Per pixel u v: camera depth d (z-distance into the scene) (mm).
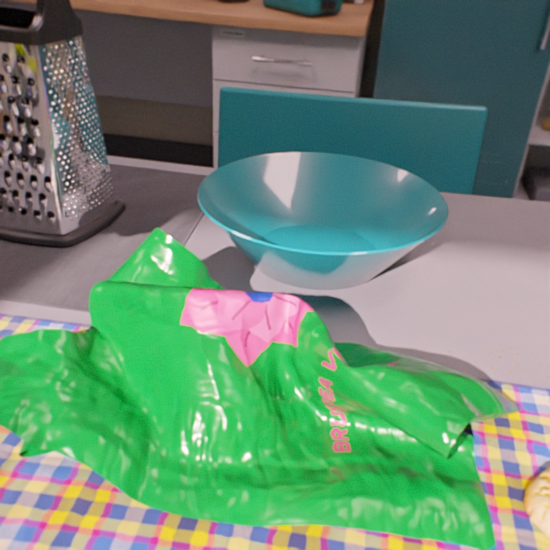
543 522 413
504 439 482
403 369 415
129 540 395
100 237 717
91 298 499
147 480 427
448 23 2102
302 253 567
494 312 629
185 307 458
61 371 447
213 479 432
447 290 659
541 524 414
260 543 397
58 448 415
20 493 422
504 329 605
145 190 831
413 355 564
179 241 718
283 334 476
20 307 597
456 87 2189
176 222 758
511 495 439
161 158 2903
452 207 835
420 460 453
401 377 406
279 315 471
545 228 793
